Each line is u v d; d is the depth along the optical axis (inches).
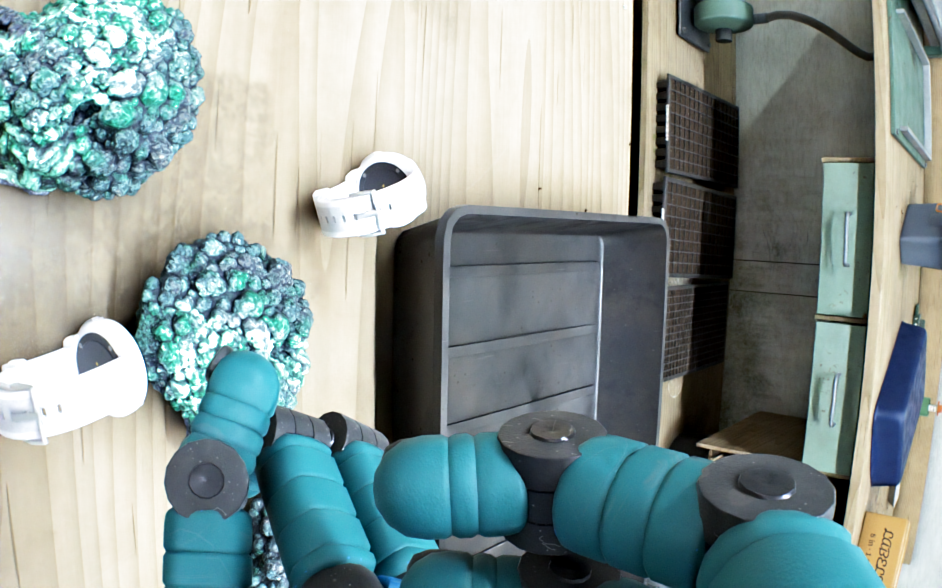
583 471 3.34
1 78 9.25
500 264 21.18
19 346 11.42
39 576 11.74
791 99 90.13
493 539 21.98
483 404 21.09
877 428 59.48
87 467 12.51
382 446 7.07
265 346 12.66
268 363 5.78
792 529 2.60
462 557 3.75
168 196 13.47
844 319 61.48
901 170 63.33
